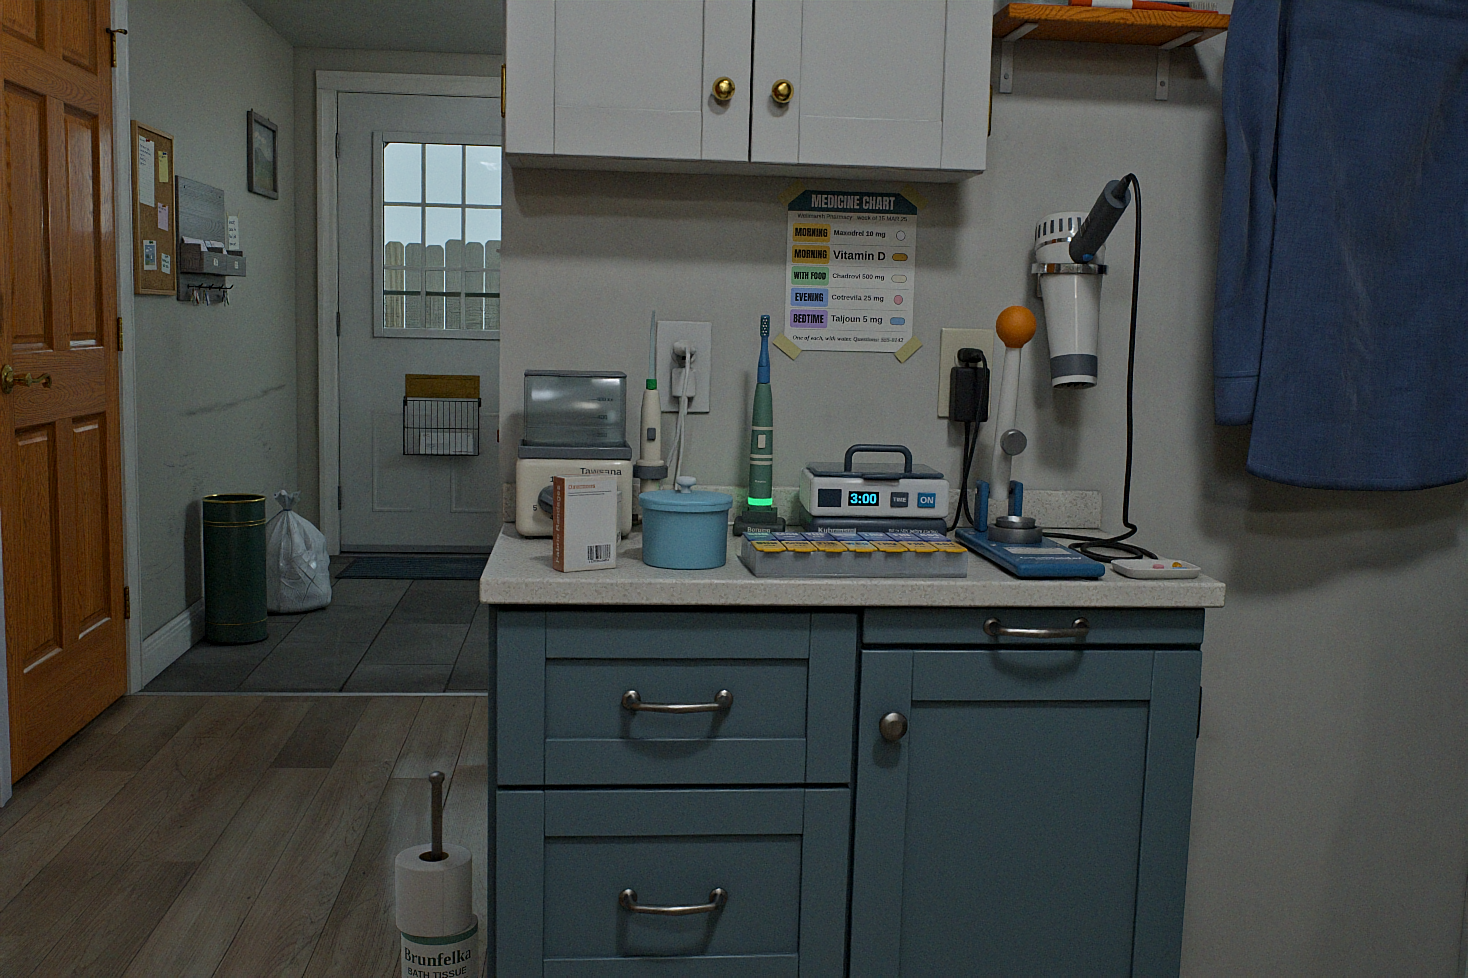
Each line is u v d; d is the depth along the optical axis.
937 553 1.644
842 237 1.803
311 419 6.384
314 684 4.256
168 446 4.439
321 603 5.246
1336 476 1.764
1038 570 1.482
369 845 2.994
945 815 1.530
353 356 6.370
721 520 1.507
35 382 3.235
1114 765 1.541
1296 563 1.919
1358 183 1.723
